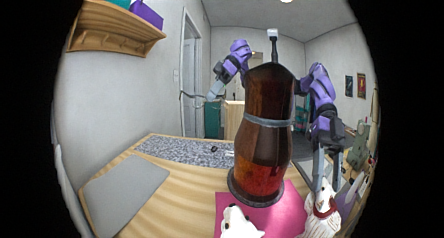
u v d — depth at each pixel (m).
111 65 0.315
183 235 0.166
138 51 0.490
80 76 0.121
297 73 2.699
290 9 1.245
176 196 0.271
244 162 0.254
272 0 1.240
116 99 0.393
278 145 0.212
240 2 1.589
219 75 0.338
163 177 0.336
